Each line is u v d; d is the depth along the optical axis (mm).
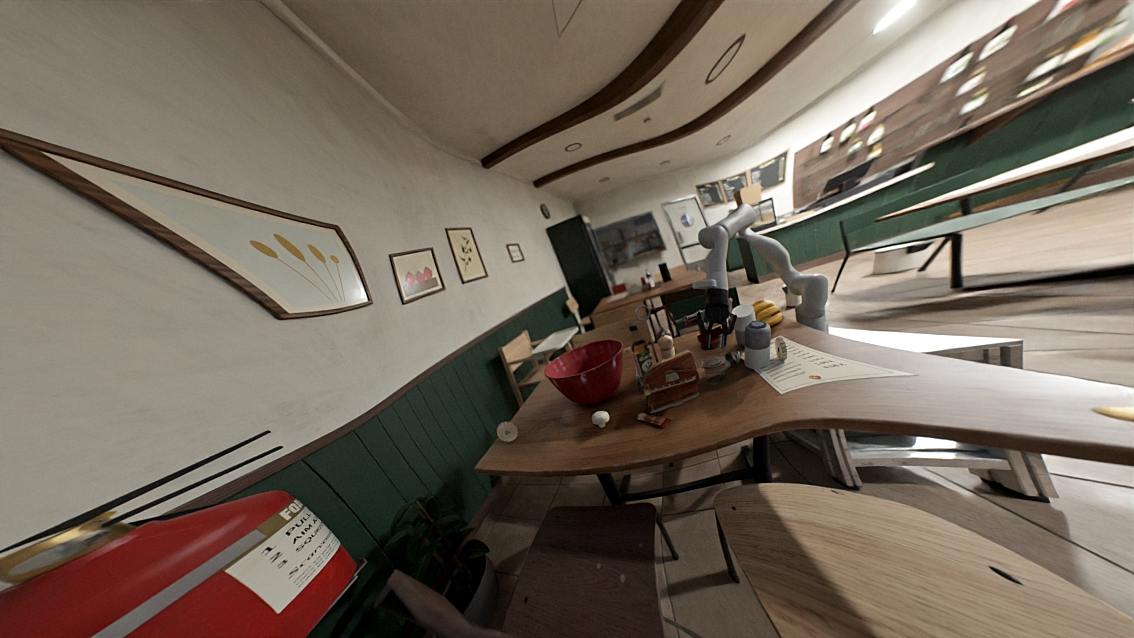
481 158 2424
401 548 903
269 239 843
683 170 5393
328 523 772
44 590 481
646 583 478
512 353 2043
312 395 795
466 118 1712
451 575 810
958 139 2946
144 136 807
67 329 651
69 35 829
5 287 646
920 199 2108
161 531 511
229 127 918
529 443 802
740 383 641
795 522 497
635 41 1728
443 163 1884
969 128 2804
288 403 756
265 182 905
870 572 450
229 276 756
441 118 1637
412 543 740
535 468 663
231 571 518
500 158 2433
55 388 631
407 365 1272
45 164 709
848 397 436
